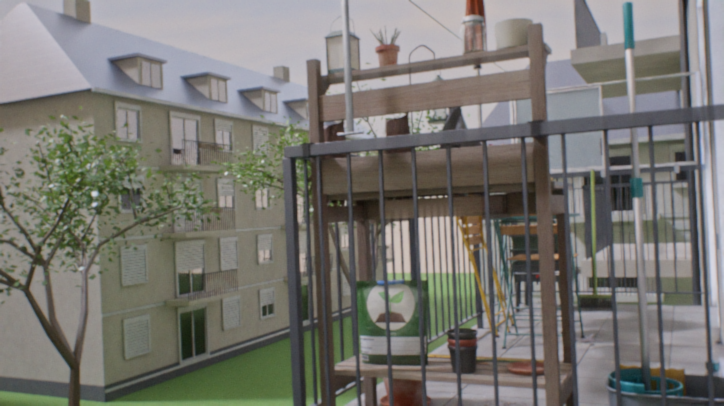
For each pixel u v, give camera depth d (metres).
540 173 2.003
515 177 2.042
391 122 2.265
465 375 2.200
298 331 2.305
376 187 2.243
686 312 4.639
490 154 2.075
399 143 2.134
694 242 7.440
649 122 1.818
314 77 2.334
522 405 2.649
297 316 2.305
